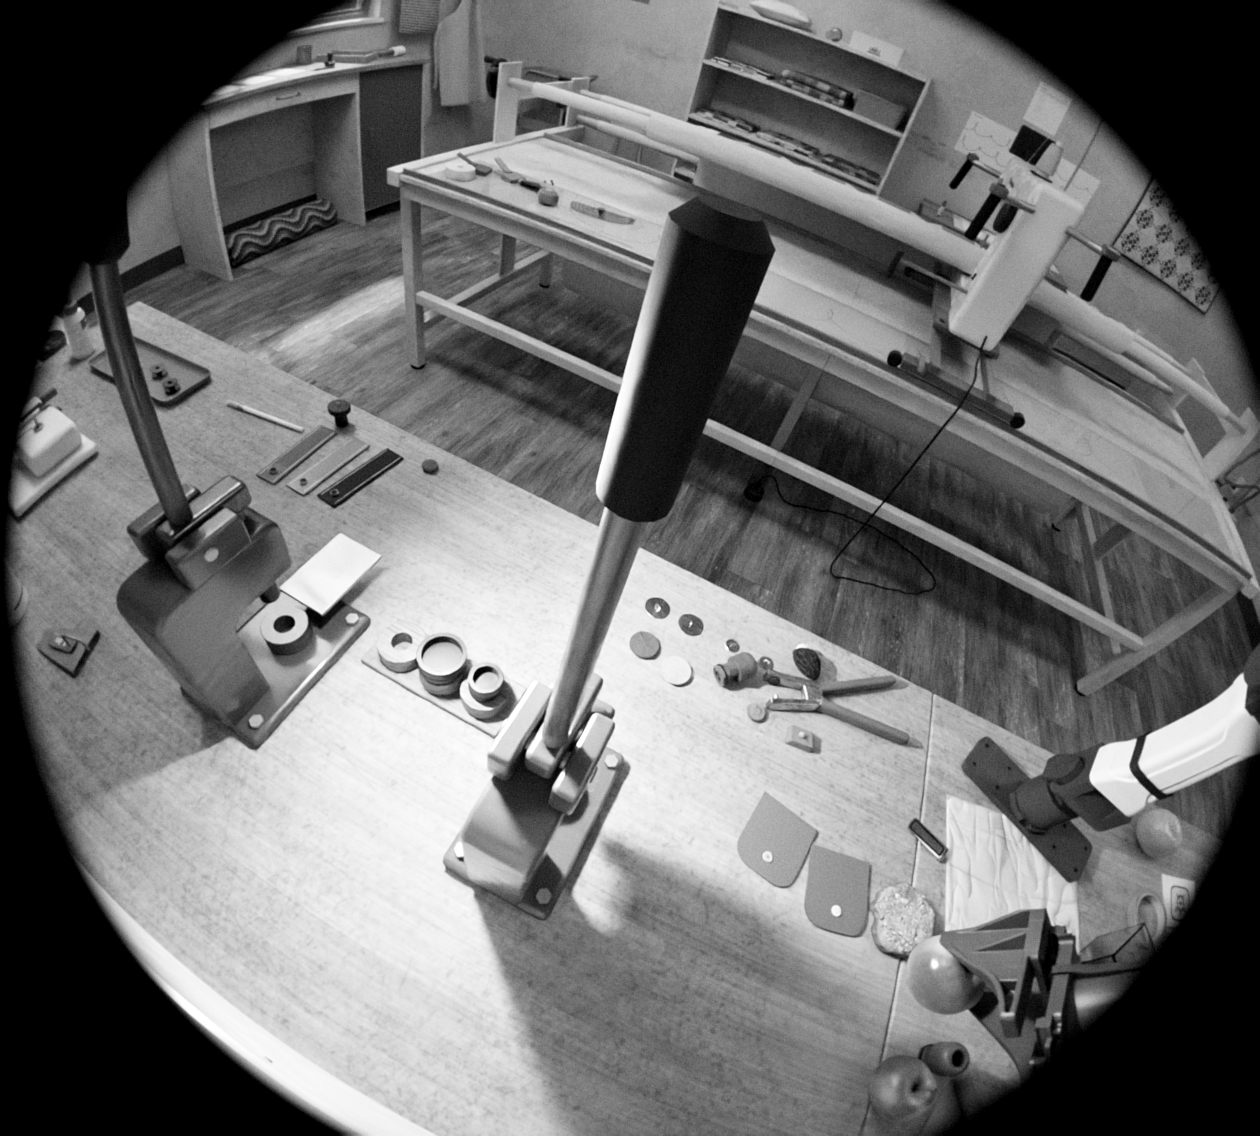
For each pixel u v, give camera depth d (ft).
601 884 1.667
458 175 5.501
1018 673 6.557
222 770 1.586
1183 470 5.655
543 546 2.433
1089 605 7.782
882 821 2.001
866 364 4.929
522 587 2.275
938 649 6.485
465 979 1.425
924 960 1.277
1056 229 4.092
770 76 9.693
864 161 10.880
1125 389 10.786
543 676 2.054
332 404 2.517
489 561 2.316
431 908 1.516
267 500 2.238
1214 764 1.350
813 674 2.248
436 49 9.977
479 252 10.014
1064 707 6.391
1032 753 2.349
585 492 6.723
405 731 1.813
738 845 1.824
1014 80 8.686
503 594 2.233
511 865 1.116
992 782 2.167
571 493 6.657
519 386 7.715
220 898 1.377
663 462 0.586
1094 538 7.747
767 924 1.696
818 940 1.694
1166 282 9.694
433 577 2.205
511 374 7.846
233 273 8.002
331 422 2.598
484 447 6.798
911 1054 1.515
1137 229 9.356
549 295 9.528
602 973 1.514
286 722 1.729
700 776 1.957
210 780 1.559
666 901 1.677
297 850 1.514
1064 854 2.025
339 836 1.569
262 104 6.605
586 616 0.802
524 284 9.586
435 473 2.550
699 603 2.439
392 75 8.401
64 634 1.571
